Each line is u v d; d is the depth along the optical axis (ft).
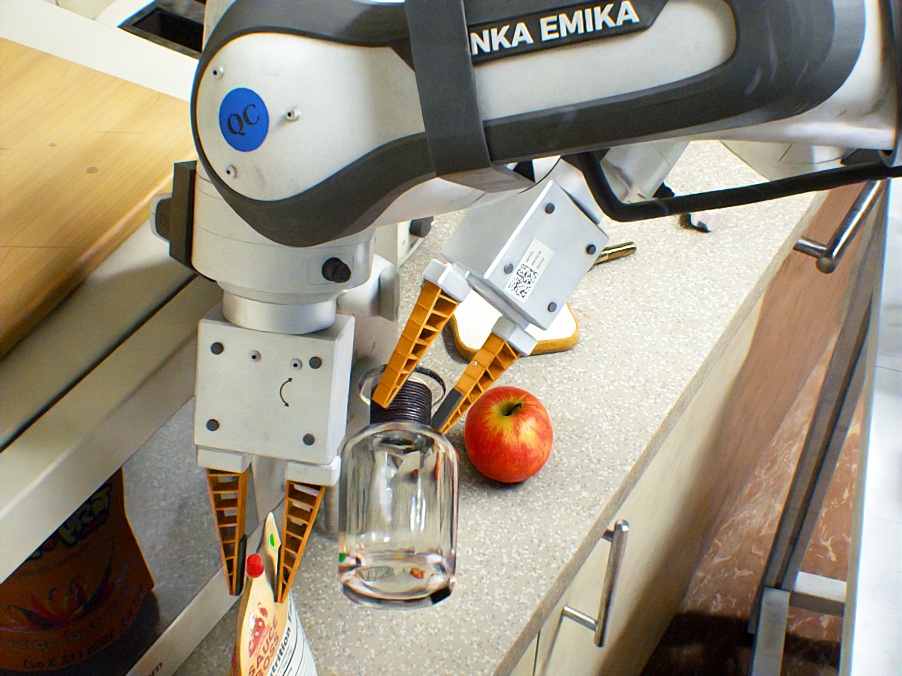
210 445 2.284
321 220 1.696
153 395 2.386
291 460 2.323
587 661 4.634
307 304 2.192
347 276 2.116
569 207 2.558
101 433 2.291
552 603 3.205
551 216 2.537
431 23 1.540
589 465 3.385
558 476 3.358
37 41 3.041
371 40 1.594
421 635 3.030
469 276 2.528
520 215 2.508
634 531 4.456
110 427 2.308
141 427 2.393
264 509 2.958
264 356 2.226
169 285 2.504
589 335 3.703
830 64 1.409
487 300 2.616
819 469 5.635
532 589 3.124
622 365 3.628
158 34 3.678
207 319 2.226
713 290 3.843
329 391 2.229
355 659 2.983
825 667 6.441
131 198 2.591
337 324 2.274
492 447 3.216
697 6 1.437
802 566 6.843
